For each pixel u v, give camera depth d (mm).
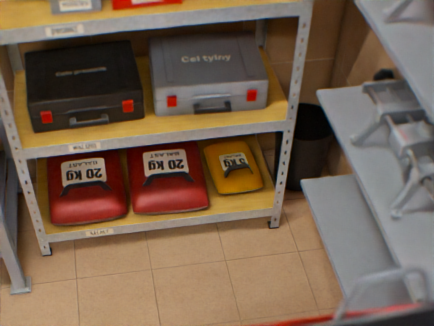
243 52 2185
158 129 2132
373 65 2175
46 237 2457
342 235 2079
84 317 2354
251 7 1791
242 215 2511
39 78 2124
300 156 2540
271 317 2331
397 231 1570
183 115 2175
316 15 2362
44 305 2392
